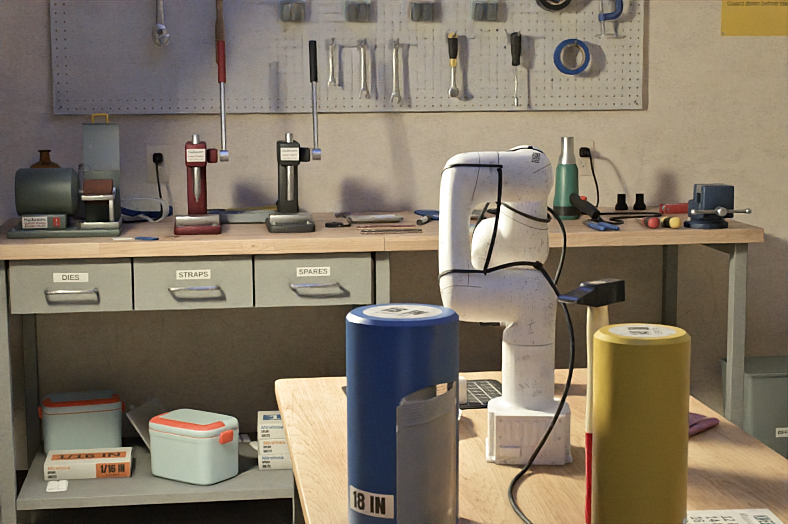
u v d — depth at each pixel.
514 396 2.148
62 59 4.301
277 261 3.817
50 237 3.831
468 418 2.399
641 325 1.701
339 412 2.446
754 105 4.644
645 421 1.623
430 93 4.470
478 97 4.493
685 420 1.649
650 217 3.991
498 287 2.123
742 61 4.618
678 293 4.695
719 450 2.190
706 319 4.721
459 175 2.194
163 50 4.339
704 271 4.698
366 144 4.485
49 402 4.218
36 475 4.055
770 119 4.658
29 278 3.732
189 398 4.517
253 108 4.400
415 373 1.747
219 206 4.448
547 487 2.001
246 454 4.264
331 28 4.400
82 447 4.237
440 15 4.441
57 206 3.867
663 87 4.593
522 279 2.129
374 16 4.413
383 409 1.755
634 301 4.678
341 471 2.087
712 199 3.908
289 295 3.834
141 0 4.310
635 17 4.528
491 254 2.138
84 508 4.399
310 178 4.475
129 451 4.136
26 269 3.728
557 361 4.669
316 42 4.400
